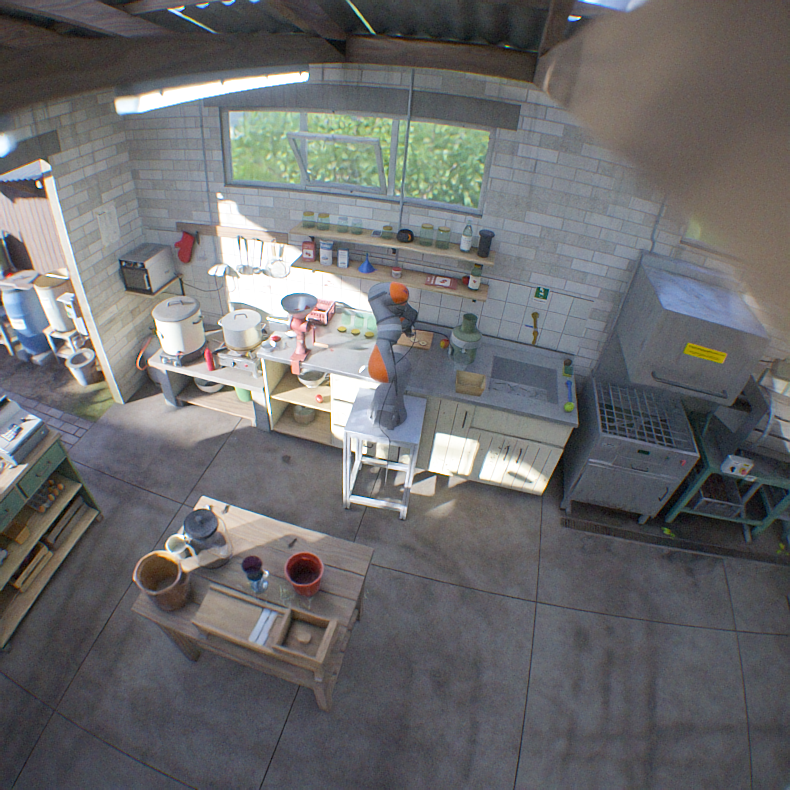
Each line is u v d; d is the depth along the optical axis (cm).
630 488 293.3
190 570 193.3
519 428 295.2
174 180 318.1
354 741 203.3
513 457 310.2
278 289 358.7
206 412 385.0
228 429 371.8
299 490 330.8
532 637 253.2
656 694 220.3
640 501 298.5
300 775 186.8
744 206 12.4
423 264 314.9
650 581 282.2
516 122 238.6
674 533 313.6
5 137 72.3
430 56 226.7
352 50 233.8
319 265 315.3
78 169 267.0
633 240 262.2
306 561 193.4
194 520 185.4
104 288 328.3
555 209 265.8
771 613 254.7
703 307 217.5
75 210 276.7
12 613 217.2
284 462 350.0
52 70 77.2
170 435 361.0
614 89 32.8
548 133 237.9
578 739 203.6
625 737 201.9
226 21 226.6
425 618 261.9
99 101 261.3
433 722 213.3
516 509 329.0
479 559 295.7
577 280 290.7
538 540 308.6
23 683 195.0
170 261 354.0
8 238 401.8
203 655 231.4
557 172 250.9
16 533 226.8
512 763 195.3
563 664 239.2
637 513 328.4
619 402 322.4
